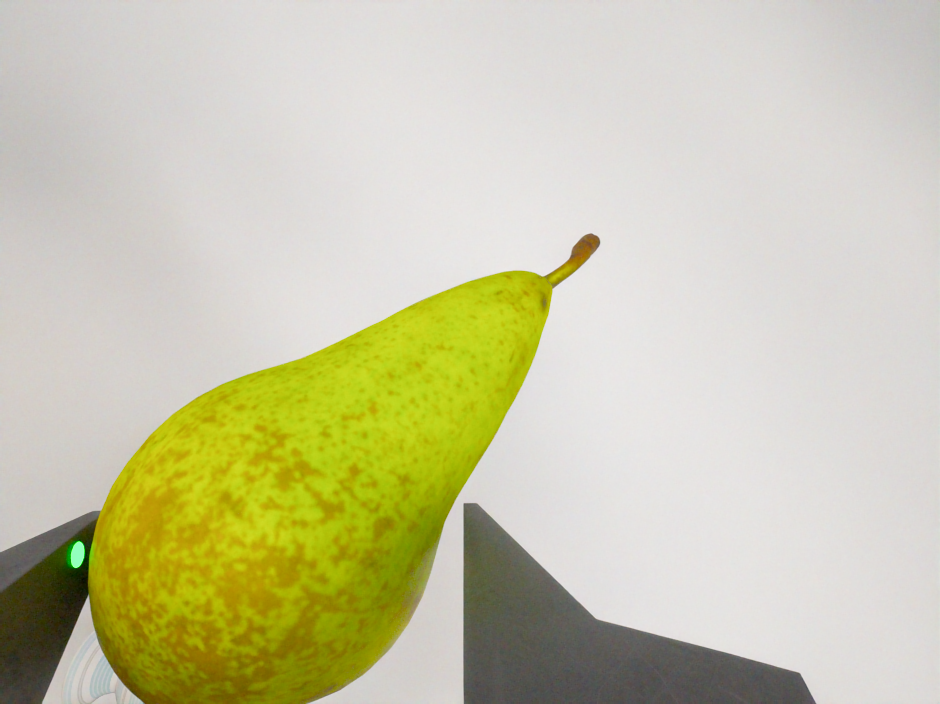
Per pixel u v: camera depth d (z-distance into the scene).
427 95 0.483
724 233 0.459
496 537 0.119
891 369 0.440
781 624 0.417
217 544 0.105
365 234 0.468
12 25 0.504
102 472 0.447
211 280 0.466
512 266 0.461
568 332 0.452
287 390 0.120
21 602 0.108
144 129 0.487
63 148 0.486
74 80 0.495
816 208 0.460
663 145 0.471
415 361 0.123
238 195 0.476
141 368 0.458
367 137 0.480
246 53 0.494
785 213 0.460
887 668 0.411
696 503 0.431
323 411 0.117
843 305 0.448
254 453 0.111
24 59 0.499
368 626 0.116
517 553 0.113
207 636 0.106
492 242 0.464
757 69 0.478
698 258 0.457
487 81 0.484
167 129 0.486
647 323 0.451
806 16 0.483
